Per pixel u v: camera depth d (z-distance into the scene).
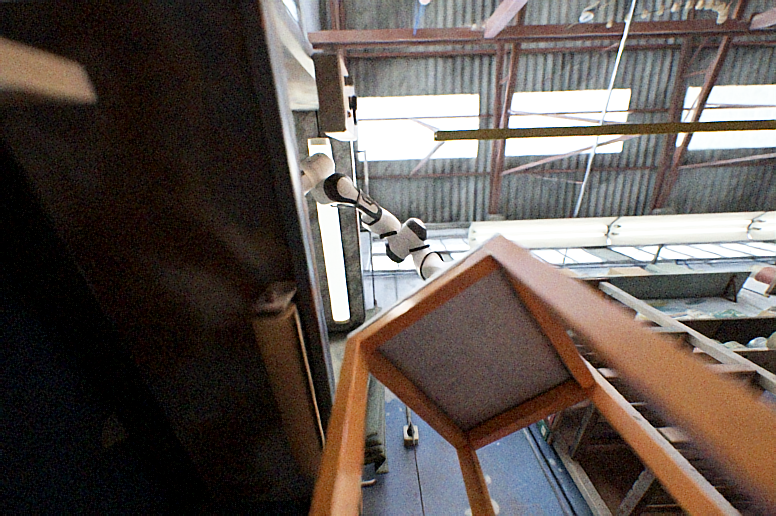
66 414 0.672
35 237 0.542
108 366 0.693
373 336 0.512
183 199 0.516
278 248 0.563
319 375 0.676
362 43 4.009
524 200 5.457
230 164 0.491
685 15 4.717
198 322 0.640
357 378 0.443
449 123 5.067
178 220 0.533
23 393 0.595
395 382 0.566
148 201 0.516
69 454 0.675
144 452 0.850
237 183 0.505
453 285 0.467
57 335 0.659
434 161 5.243
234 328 0.650
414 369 0.601
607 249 4.011
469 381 0.621
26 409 0.599
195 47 0.417
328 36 3.774
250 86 0.440
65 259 0.564
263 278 0.593
